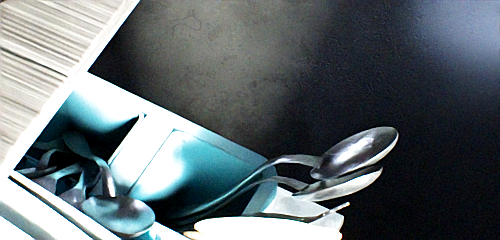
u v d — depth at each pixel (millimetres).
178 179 688
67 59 239
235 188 645
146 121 655
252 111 1679
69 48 241
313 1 1813
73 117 709
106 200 607
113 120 684
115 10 247
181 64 1731
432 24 1787
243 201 674
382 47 1757
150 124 654
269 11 1798
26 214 496
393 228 1563
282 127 1663
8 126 228
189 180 690
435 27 1784
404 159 1632
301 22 1785
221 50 1749
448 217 1575
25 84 235
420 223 1568
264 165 624
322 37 1768
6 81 235
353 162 599
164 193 675
